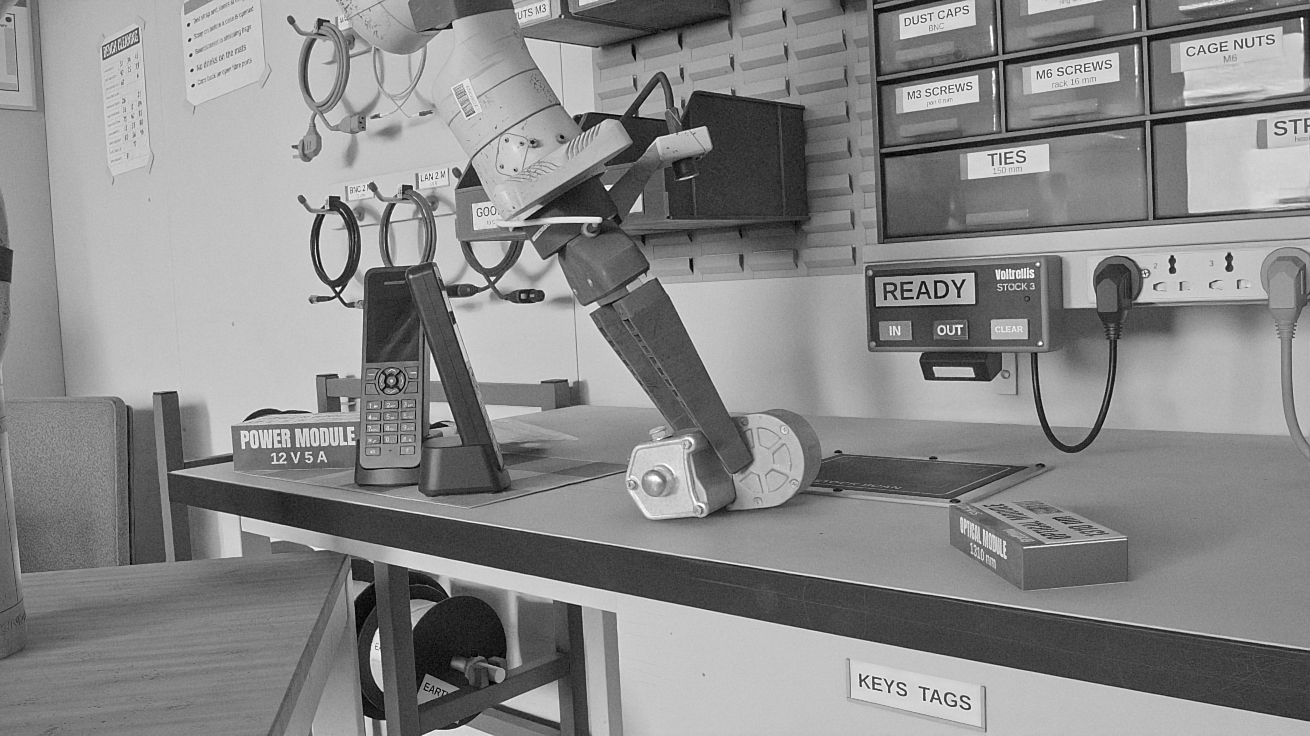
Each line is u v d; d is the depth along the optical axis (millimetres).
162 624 739
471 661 1349
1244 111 771
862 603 526
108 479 1998
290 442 968
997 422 1082
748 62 1230
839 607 535
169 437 1563
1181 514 631
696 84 1289
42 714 577
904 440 975
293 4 1837
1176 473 754
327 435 964
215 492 945
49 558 2042
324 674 756
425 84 1622
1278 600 462
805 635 567
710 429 685
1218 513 628
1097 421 788
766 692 586
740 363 1284
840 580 538
